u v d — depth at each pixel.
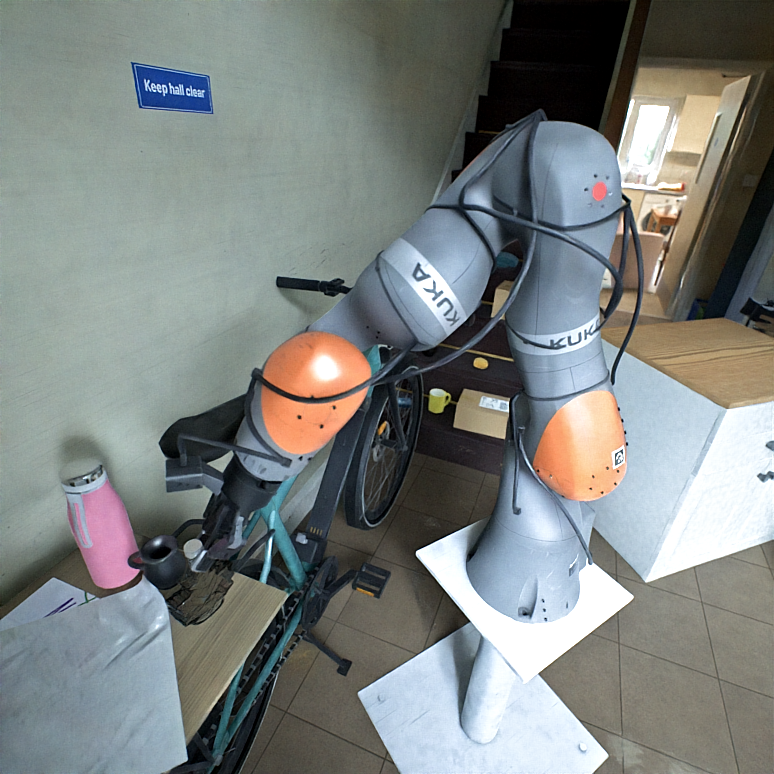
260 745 1.236
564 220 0.526
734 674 1.507
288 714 1.306
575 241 0.515
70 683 0.623
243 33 1.066
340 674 1.411
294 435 0.575
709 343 1.853
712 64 3.660
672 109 7.105
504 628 0.896
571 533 0.864
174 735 0.583
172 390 1.115
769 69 3.565
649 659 1.529
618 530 1.899
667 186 7.003
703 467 1.536
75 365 0.871
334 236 1.680
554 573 0.884
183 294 1.078
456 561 1.027
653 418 1.677
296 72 1.273
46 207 0.762
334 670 1.420
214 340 1.213
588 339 0.668
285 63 1.223
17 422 0.797
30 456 0.831
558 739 1.292
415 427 2.095
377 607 1.616
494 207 0.599
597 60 3.049
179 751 0.569
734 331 2.005
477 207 0.546
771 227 3.329
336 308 0.651
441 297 0.553
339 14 1.397
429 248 0.549
